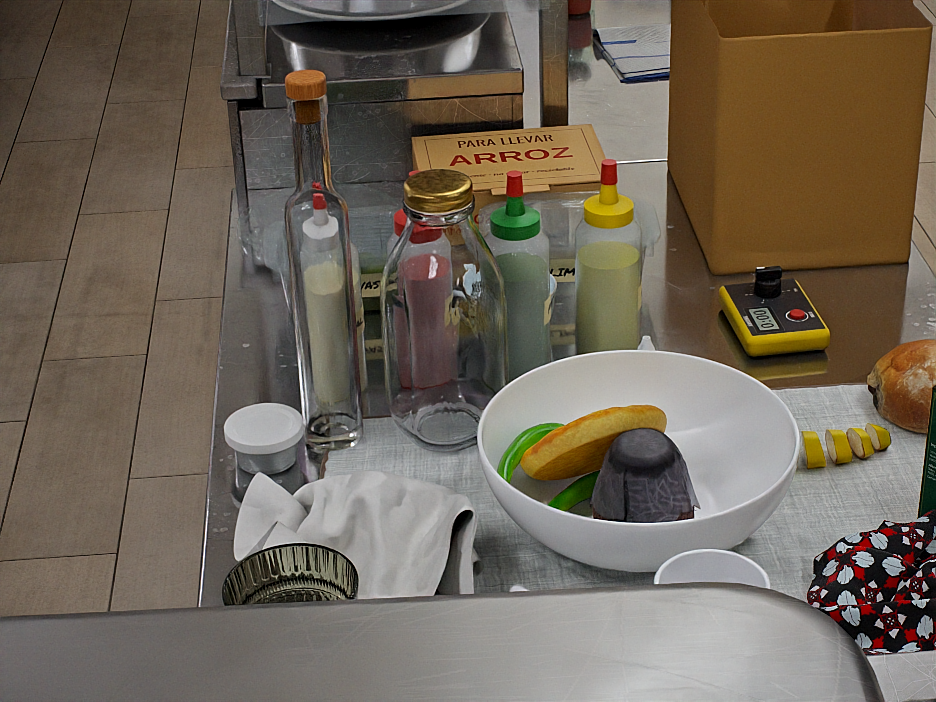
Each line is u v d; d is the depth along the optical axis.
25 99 4.607
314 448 1.576
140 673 0.284
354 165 2.027
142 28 5.025
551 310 1.705
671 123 2.005
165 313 3.616
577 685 0.279
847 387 1.631
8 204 4.075
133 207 4.040
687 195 1.937
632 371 1.530
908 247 1.824
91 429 3.254
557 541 1.350
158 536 2.968
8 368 3.449
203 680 0.283
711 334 1.724
